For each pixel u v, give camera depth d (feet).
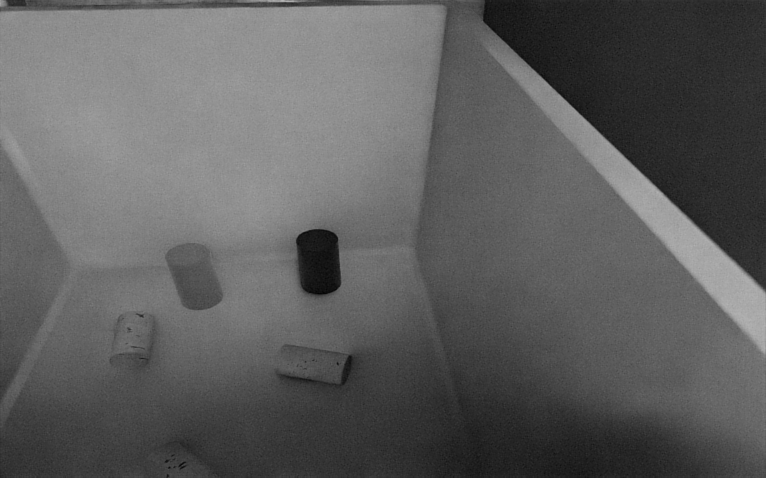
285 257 1.584
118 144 1.305
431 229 1.383
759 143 0.546
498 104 0.853
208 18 1.127
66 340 1.319
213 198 1.435
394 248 1.607
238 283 1.494
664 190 0.702
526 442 0.794
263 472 1.043
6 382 1.185
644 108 0.721
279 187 1.429
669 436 0.465
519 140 0.773
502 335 0.879
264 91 1.246
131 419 1.138
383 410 1.159
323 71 1.225
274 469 1.048
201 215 1.470
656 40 0.679
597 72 0.821
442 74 1.203
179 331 1.345
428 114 1.314
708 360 0.414
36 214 1.375
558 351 0.675
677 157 0.669
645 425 0.499
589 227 0.586
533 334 0.751
